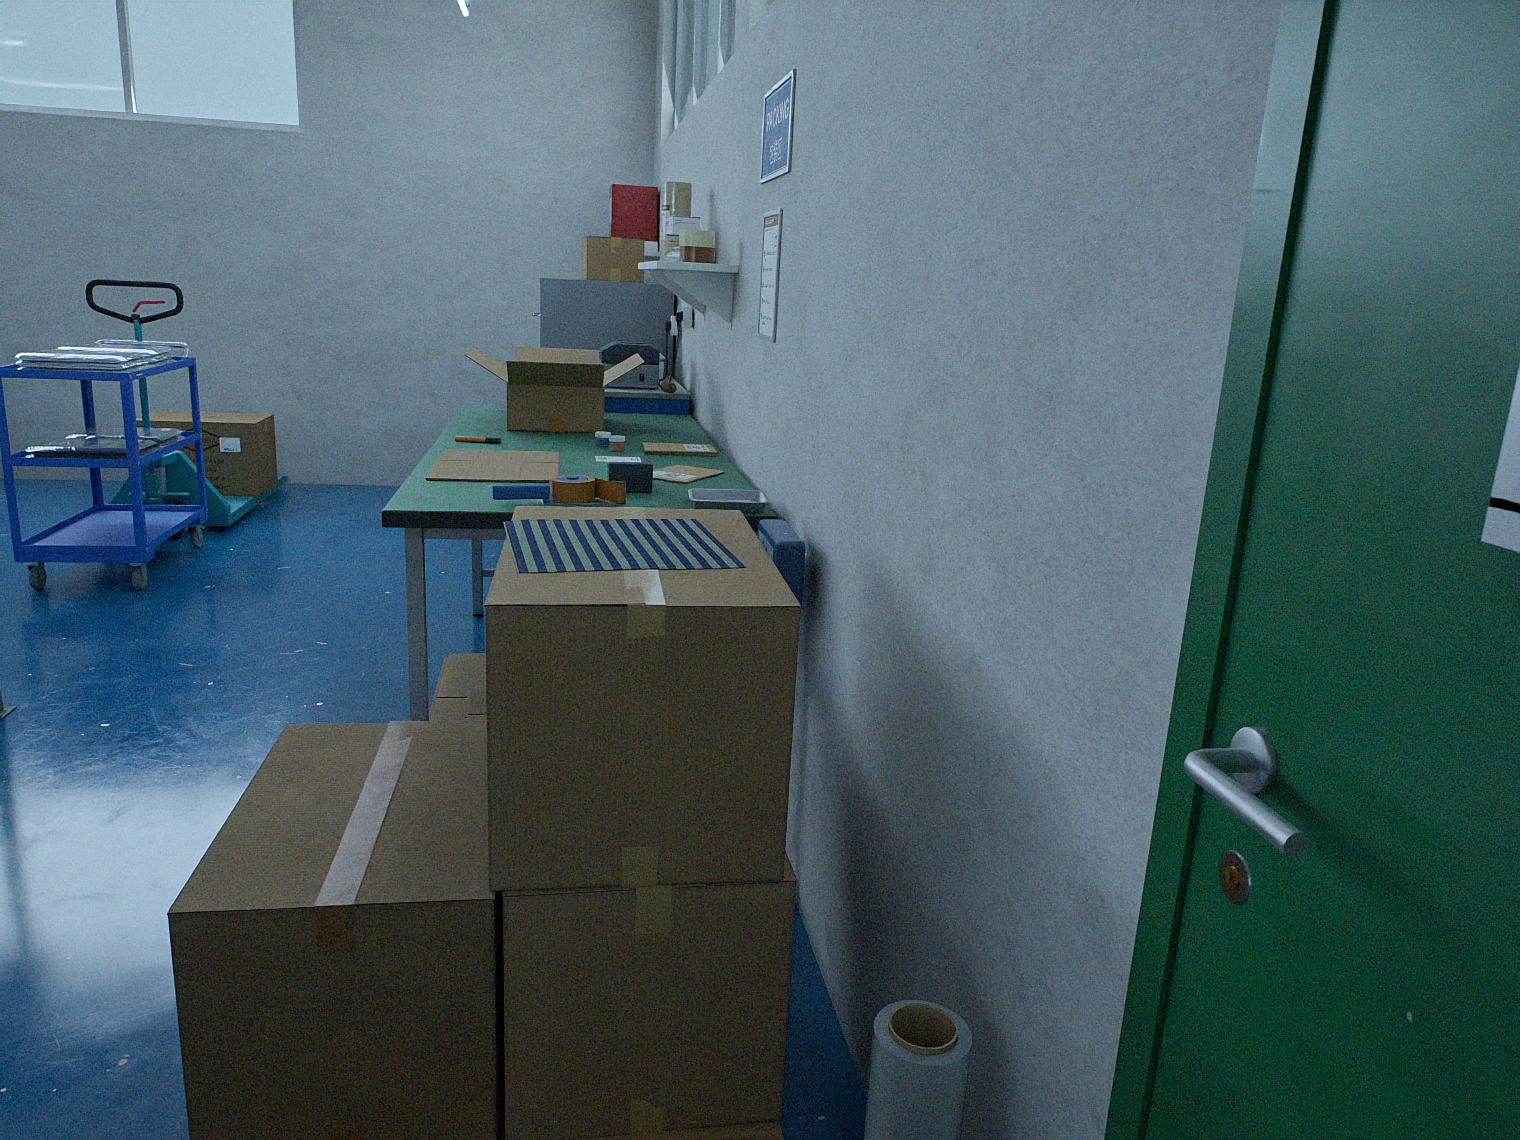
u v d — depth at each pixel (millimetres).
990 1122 1331
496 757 1394
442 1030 1464
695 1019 1536
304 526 5644
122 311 6284
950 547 1481
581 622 1365
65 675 3522
